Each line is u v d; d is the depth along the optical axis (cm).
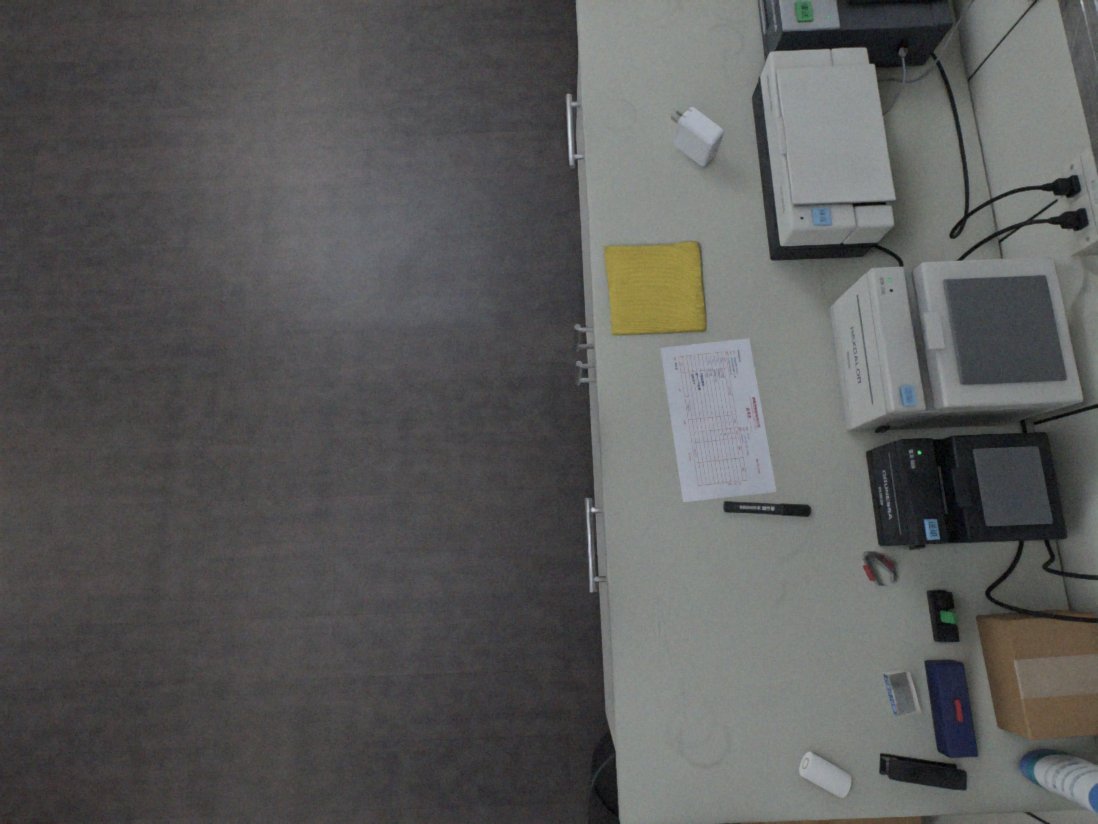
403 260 192.4
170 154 200.6
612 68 117.7
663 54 118.1
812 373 105.6
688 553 100.1
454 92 203.7
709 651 97.1
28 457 181.8
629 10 120.1
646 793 93.3
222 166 199.5
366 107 203.1
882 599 98.3
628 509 101.6
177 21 210.4
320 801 163.0
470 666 169.1
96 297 191.3
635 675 96.6
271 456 181.0
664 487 102.2
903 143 113.8
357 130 201.5
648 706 95.7
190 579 174.5
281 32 209.0
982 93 114.3
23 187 198.9
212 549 176.0
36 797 164.0
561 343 186.6
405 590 173.2
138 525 177.6
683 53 118.1
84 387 185.8
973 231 110.3
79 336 188.9
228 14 210.7
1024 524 87.7
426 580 173.6
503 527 176.2
